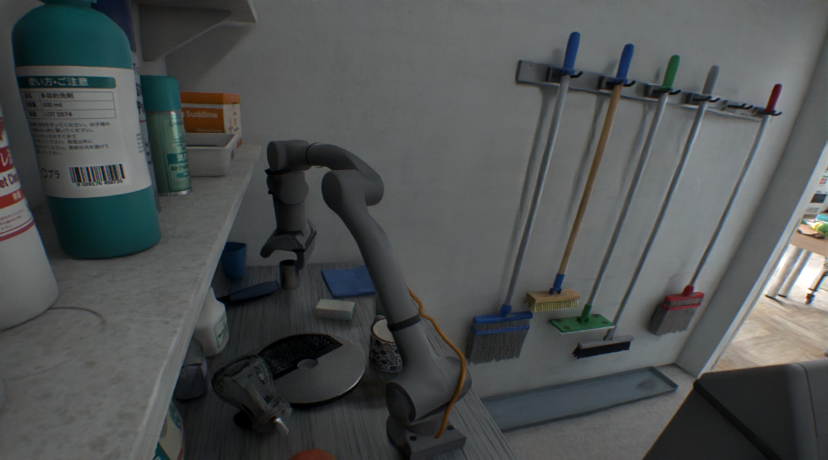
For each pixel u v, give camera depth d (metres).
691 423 1.015
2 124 0.160
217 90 0.844
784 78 1.283
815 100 1.325
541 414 1.603
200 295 0.241
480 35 0.941
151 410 0.142
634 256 1.494
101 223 0.247
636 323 1.721
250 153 0.758
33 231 0.184
